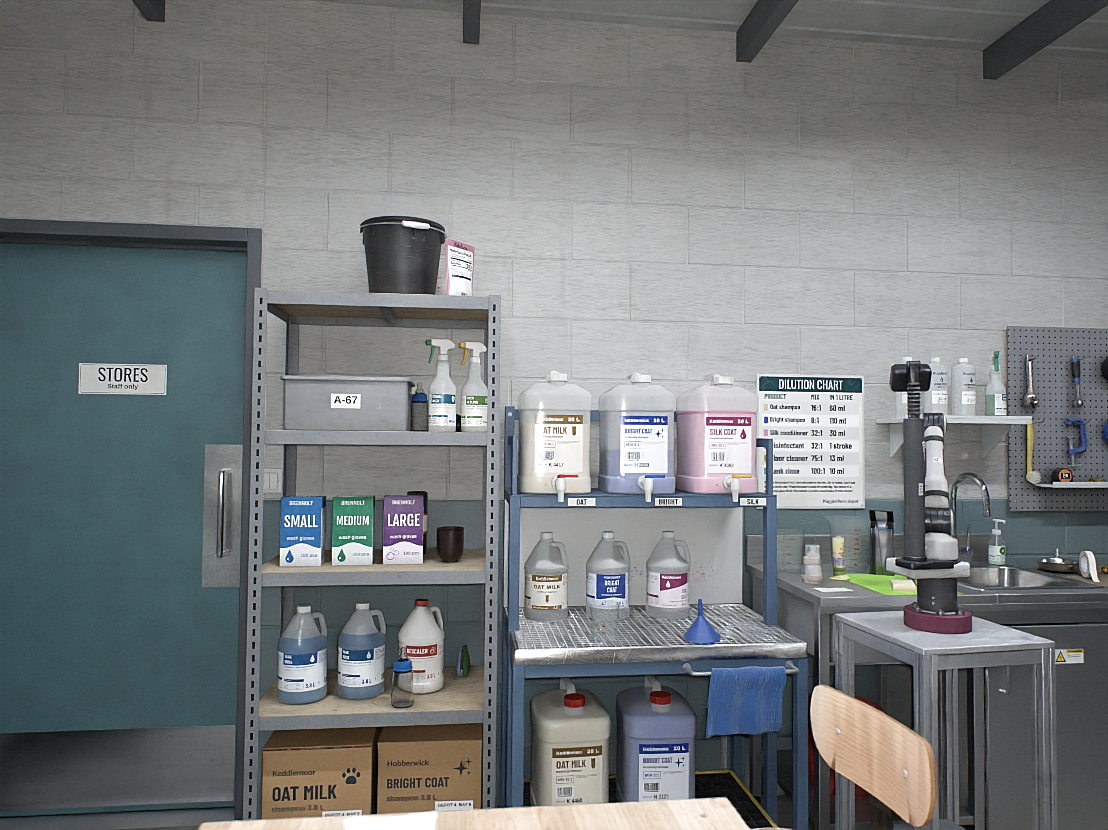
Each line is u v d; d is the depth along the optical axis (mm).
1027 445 3057
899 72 3086
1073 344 3112
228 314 2844
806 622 2495
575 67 2928
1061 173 3158
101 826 2648
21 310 2759
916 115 3089
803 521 2977
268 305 2461
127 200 2718
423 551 2657
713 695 2220
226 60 2775
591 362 2898
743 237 2985
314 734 2437
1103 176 3180
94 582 2758
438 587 2804
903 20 2917
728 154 2989
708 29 2993
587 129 2926
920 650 1910
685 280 2952
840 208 3038
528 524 2800
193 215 2744
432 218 2844
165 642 2780
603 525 2832
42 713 2724
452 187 2857
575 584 2813
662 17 2917
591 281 2908
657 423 2569
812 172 3028
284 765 2331
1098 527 3126
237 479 2827
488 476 2376
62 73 2706
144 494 2788
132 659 2765
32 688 2722
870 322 3037
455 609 2808
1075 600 2428
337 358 2787
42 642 2731
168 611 2785
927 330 3067
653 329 2931
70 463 2762
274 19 2800
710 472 2586
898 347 3048
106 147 2716
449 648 2801
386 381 2424
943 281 3080
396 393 2427
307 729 2478
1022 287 3120
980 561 3043
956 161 3104
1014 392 3074
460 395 2835
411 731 2467
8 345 2750
